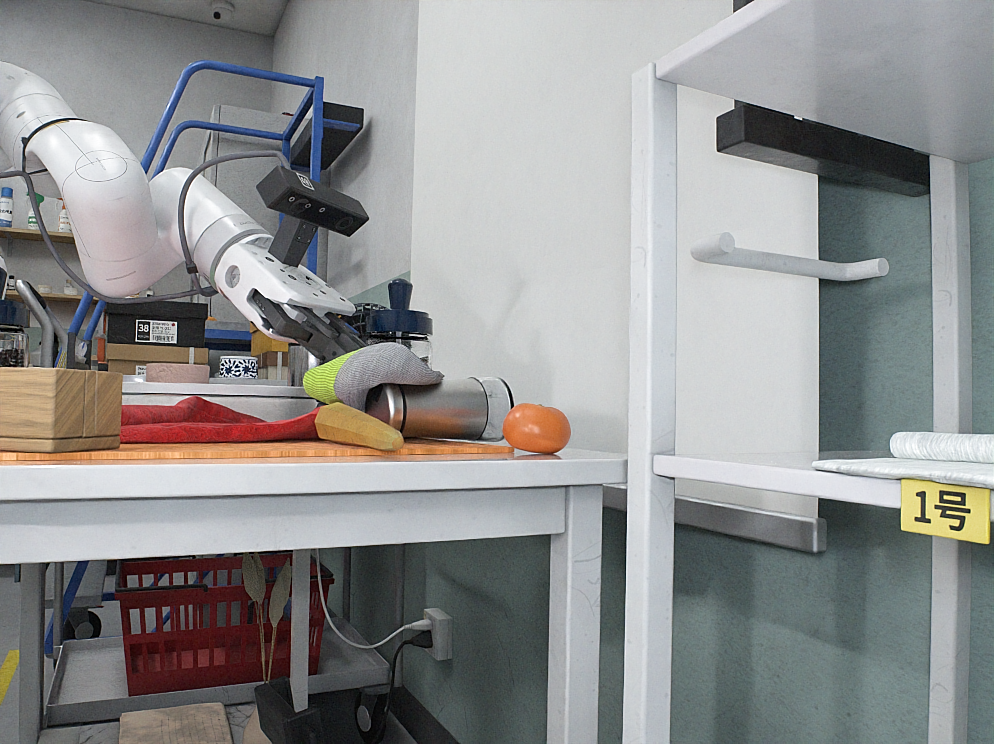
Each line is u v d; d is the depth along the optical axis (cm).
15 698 189.4
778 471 36.2
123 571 180.1
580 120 102.9
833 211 74.9
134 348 155.3
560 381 105.2
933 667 58.8
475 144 135.0
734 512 72.9
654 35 88.5
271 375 168.8
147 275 73.1
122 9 382.4
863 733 69.2
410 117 195.1
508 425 58.4
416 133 164.1
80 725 142.6
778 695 78.7
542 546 125.1
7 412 42.2
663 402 45.5
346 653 187.6
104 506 43.4
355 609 223.9
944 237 59.5
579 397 100.6
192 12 387.7
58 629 179.3
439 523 52.5
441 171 149.6
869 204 71.1
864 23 38.3
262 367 177.1
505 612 136.3
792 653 77.3
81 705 143.3
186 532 45.4
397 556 170.4
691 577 92.0
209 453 47.2
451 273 142.8
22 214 360.6
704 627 89.5
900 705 65.9
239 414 76.3
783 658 78.4
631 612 45.7
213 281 71.8
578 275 102.0
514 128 121.1
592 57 100.7
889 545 67.8
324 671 174.3
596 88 99.5
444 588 162.4
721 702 86.3
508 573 135.8
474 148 135.3
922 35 39.2
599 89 98.9
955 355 58.4
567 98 106.3
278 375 169.1
